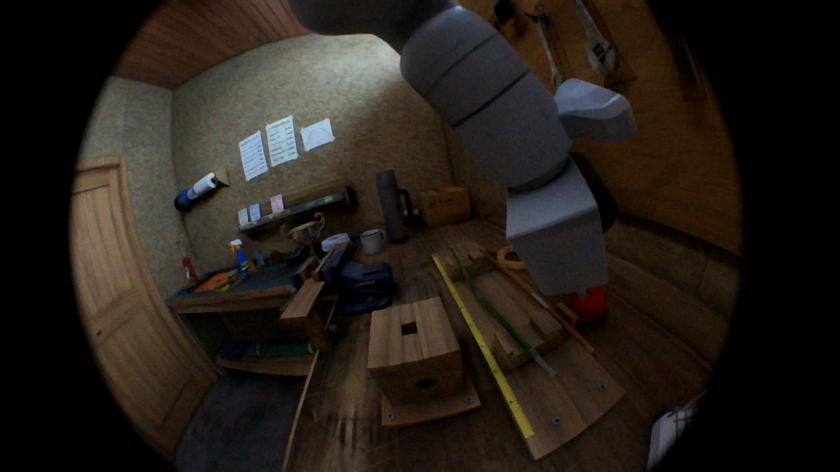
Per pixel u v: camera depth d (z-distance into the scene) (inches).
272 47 30.38
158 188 27.73
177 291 32.18
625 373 3.98
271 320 53.77
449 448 4.81
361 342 12.48
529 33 9.14
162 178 29.19
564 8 4.53
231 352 40.08
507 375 7.29
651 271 6.01
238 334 51.75
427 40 2.59
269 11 17.74
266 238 46.12
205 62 23.18
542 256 4.12
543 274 4.57
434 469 3.95
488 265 16.83
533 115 3.01
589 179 3.77
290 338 50.43
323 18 2.18
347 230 47.96
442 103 3.76
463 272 15.48
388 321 8.30
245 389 33.97
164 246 29.95
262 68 32.16
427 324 7.64
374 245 28.82
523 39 10.20
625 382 3.58
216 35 16.01
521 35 10.09
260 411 28.05
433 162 45.35
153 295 21.97
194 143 34.10
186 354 27.64
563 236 3.43
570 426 3.43
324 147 41.70
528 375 6.81
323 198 38.04
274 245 46.93
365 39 34.02
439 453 4.67
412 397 6.76
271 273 34.38
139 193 19.59
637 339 4.98
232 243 35.66
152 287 22.13
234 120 35.40
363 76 37.49
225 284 29.38
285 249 47.59
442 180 46.78
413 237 32.96
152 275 23.21
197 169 36.84
